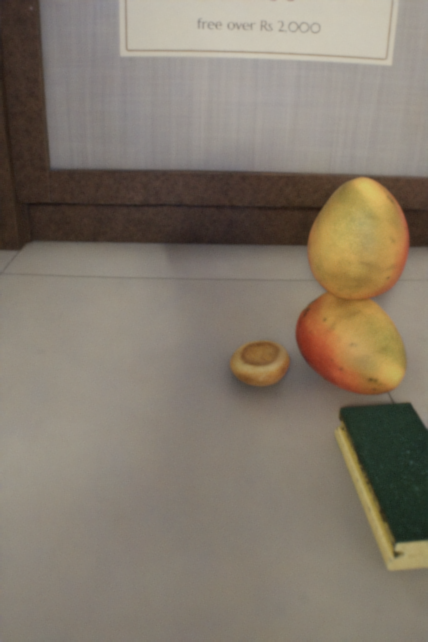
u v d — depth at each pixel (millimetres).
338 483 418
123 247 934
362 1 770
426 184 876
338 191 512
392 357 489
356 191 493
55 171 869
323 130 857
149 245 946
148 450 457
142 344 631
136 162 881
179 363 594
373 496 368
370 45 798
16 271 823
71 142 867
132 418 499
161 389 546
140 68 817
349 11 777
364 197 486
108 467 434
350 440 427
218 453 455
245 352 562
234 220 935
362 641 293
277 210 927
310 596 320
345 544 359
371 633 298
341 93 831
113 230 944
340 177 872
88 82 826
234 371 542
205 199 889
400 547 324
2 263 852
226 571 339
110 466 435
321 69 816
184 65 815
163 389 546
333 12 778
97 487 411
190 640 293
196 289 779
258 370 527
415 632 298
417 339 643
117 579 330
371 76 819
